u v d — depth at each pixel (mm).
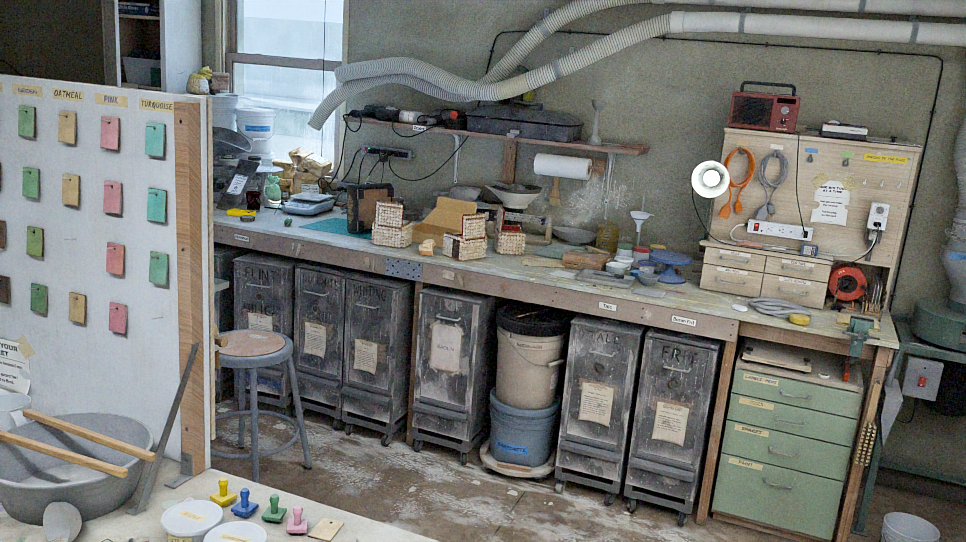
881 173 3040
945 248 3117
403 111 3993
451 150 4169
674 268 3593
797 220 3192
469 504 3261
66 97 1805
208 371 1830
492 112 3771
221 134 4317
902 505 3516
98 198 1832
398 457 3594
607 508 3311
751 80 3539
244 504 1709
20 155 1901
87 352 1953
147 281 1826
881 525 3342
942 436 3539
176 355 1839
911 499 3574
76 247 1892
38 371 2038
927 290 3441
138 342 1878
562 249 3737
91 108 1783
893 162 3017
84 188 1842
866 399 2907
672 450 3170
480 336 3446
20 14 5141
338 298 3639
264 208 4189
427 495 3303
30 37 5149
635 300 3104
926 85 3284
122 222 1818
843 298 3190
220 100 4374
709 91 3616
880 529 3311
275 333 3320
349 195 3732
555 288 3226
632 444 3225
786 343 3014
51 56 5113
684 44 3616
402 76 4021
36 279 1969
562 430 3328
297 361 3810
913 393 3047
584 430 3299
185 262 1720
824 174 3117
